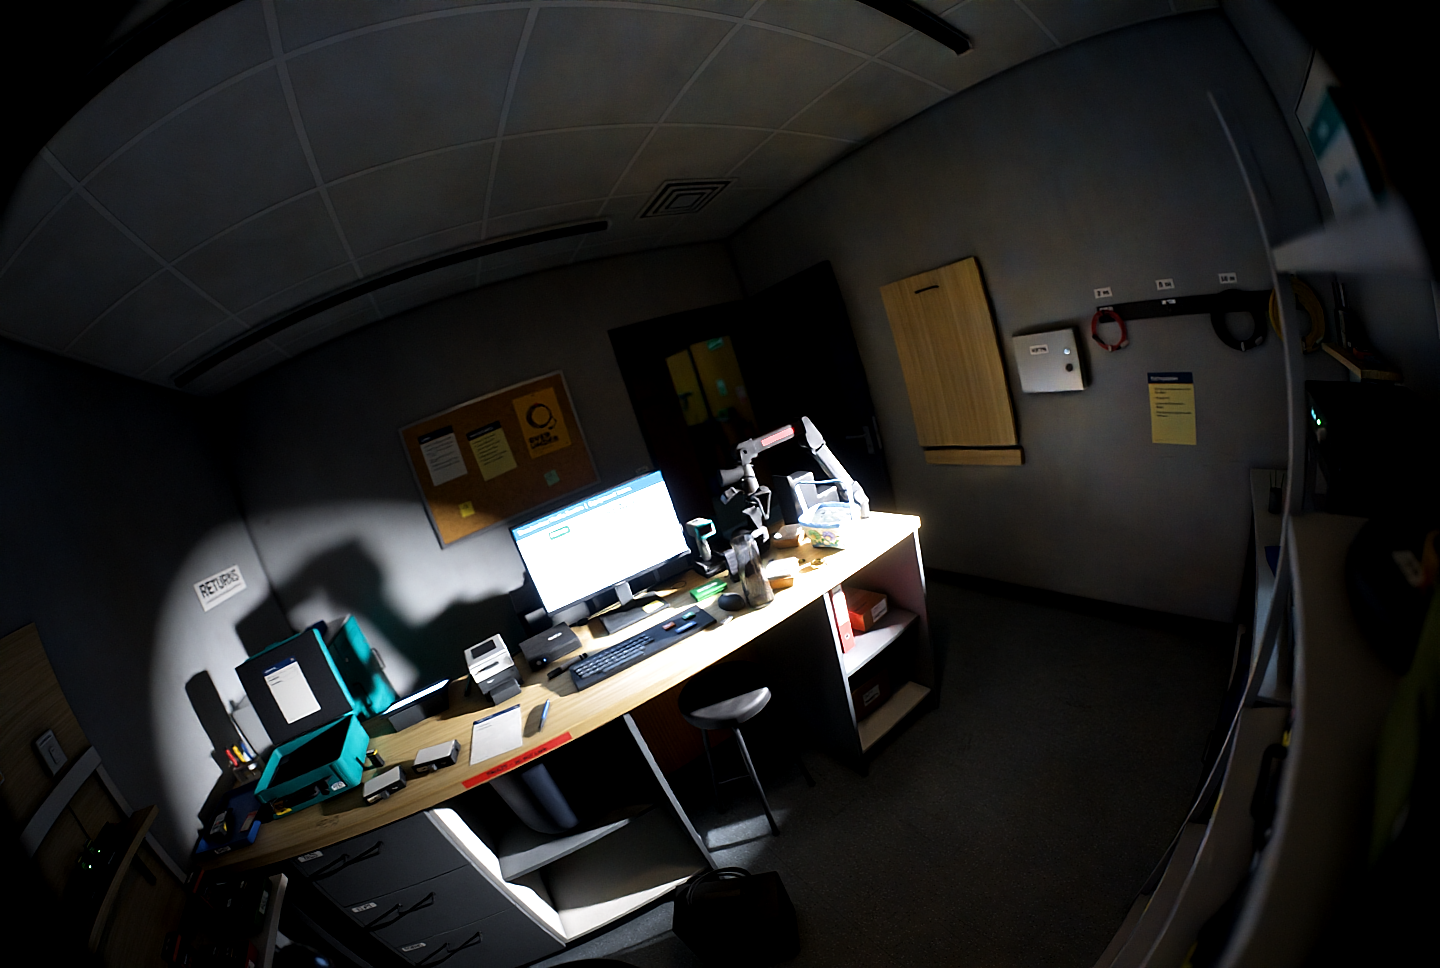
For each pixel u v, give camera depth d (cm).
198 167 43.5
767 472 598.1
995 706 163.4
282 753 95.8
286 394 190.5
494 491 255.4
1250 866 15.8
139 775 45.5
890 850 122.0
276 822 72.6
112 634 57.3
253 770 98.6
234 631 138.2
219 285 92.5
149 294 64.0
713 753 190.7
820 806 151.8
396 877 79.9
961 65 110.2
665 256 294.4
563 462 273.8
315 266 126.5
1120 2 40.9
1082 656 162.6
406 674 234.7
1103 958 45.6
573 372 273.3
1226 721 63.4
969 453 219.5
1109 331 135.7
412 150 96.7
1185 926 17.4
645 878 128.1
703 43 93.1
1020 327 171.7
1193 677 113.8
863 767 157.1
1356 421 18.4
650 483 152.7
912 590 167.4
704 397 651.5
